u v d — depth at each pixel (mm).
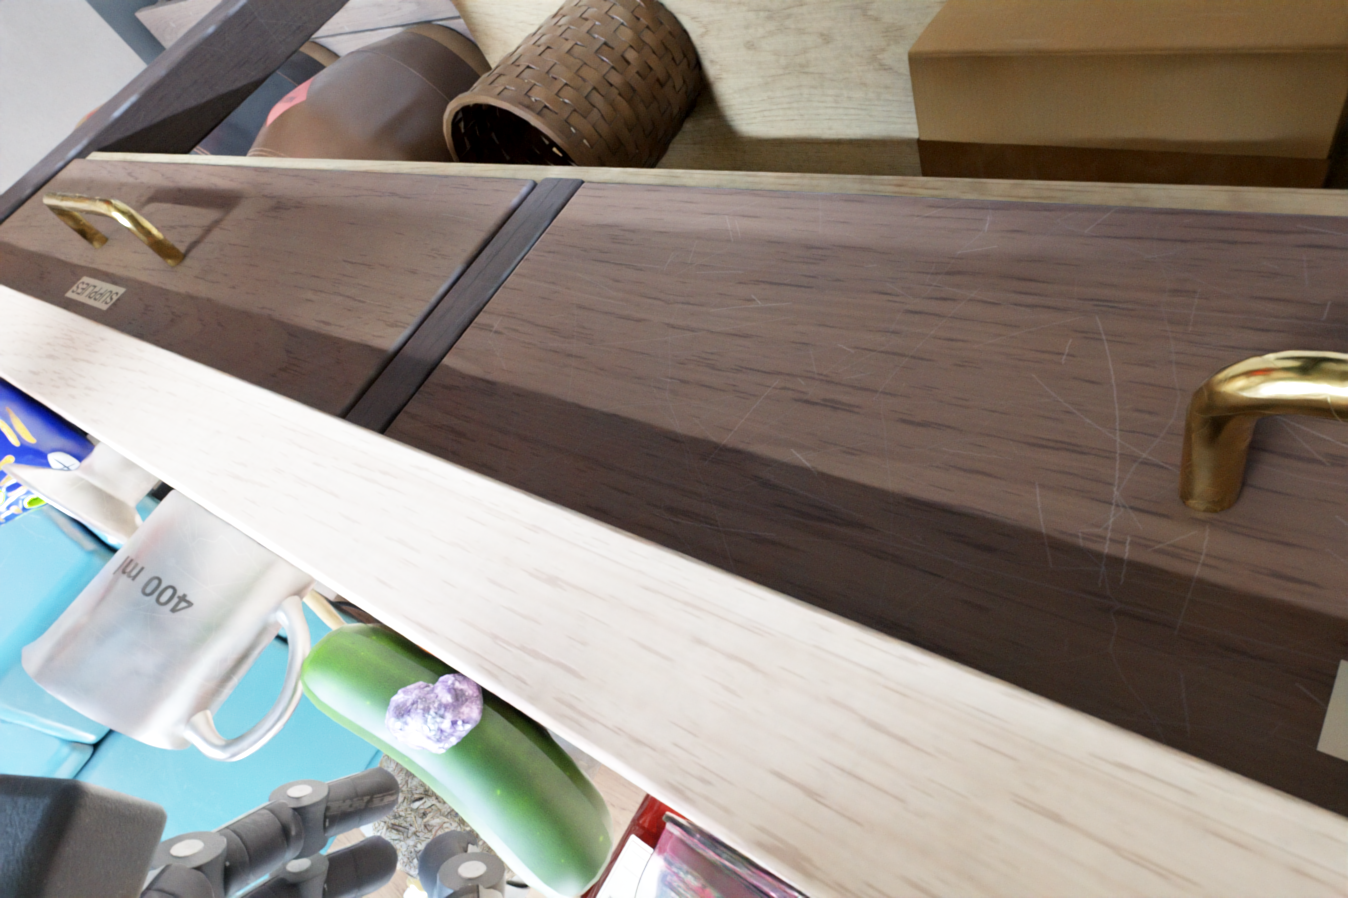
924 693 121
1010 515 168
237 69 762
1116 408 172
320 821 233
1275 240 179
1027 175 607
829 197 250
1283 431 155
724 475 204
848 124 810
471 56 1231
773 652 135
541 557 168
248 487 228
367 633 324
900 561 172
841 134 825
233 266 410
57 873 110
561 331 267
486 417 257
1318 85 458
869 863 112
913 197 235
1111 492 162
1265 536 146
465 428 258
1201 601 144
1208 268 182
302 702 671
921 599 165
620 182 316
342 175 420
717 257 256
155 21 1755
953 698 119
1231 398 127
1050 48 523
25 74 1682
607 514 213
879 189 252
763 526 191
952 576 165
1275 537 145
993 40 549
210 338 373
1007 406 183
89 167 644
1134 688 141
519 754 317
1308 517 145
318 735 691
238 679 388
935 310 207
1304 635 135
